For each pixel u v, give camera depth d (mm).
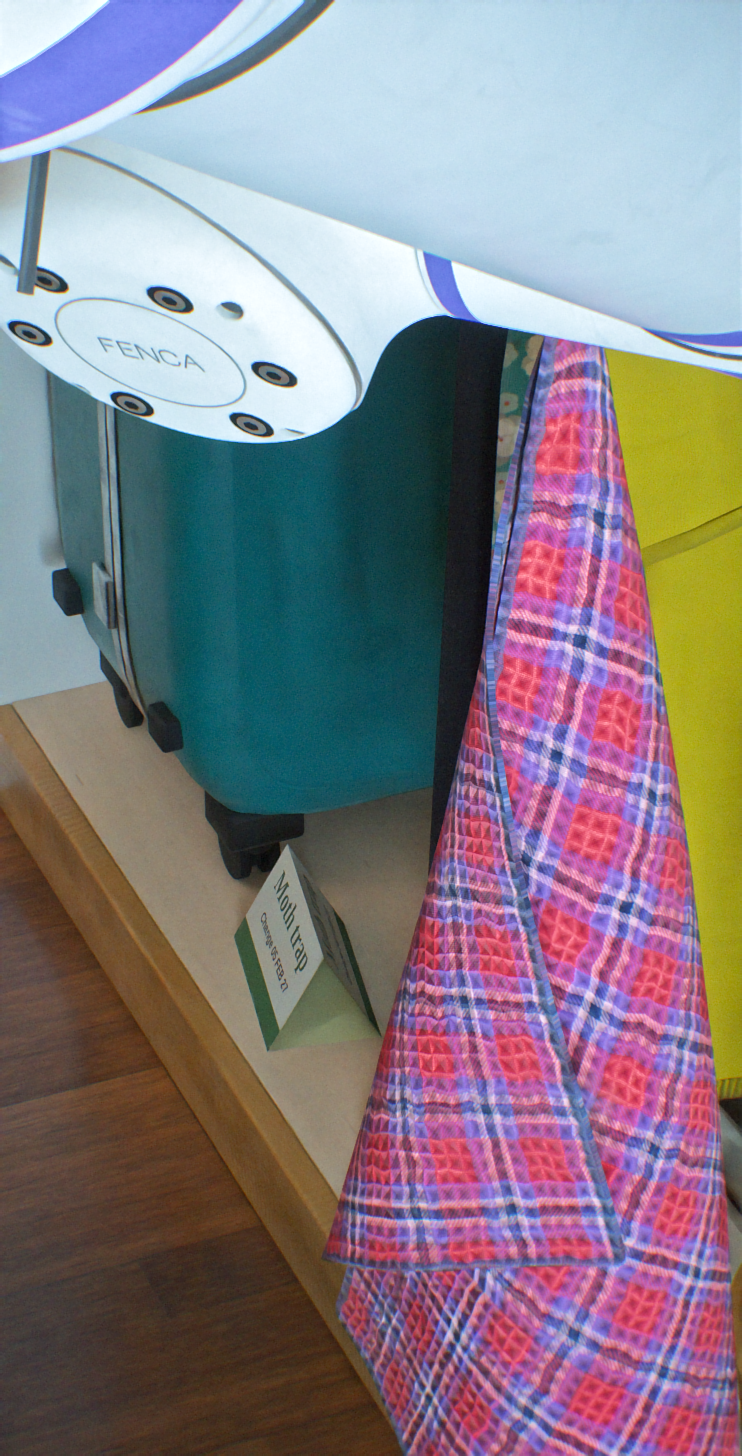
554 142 640
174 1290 2539
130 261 916
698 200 712
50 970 2823
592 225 693
